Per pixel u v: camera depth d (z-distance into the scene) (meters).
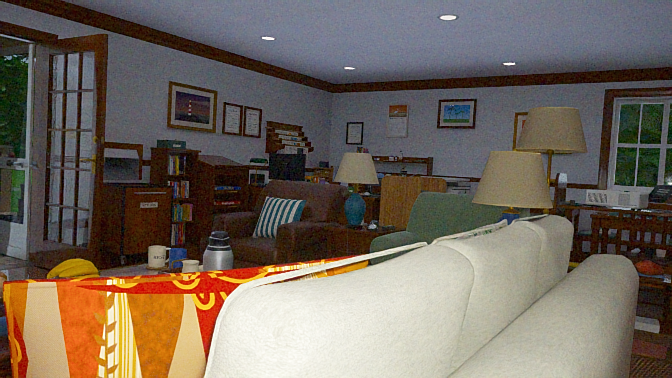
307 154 7.740
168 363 0.660
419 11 4.419
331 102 8.645
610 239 5.913
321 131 8.458
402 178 5.227
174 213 5.697
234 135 6.791
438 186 5.742
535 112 3.046
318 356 0.477
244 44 6.024
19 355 0.627
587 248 6.569
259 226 4.333
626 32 4.720
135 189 4.979
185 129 6.106
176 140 5.700
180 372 0.669
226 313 0.493
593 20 4.417
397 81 7.893
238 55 6.614
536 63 6.177
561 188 3.378
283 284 0.531
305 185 4.523
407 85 7.864
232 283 0.720
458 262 0.808
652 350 2.616
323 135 8.514
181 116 6.014
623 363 1.339
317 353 0.475
